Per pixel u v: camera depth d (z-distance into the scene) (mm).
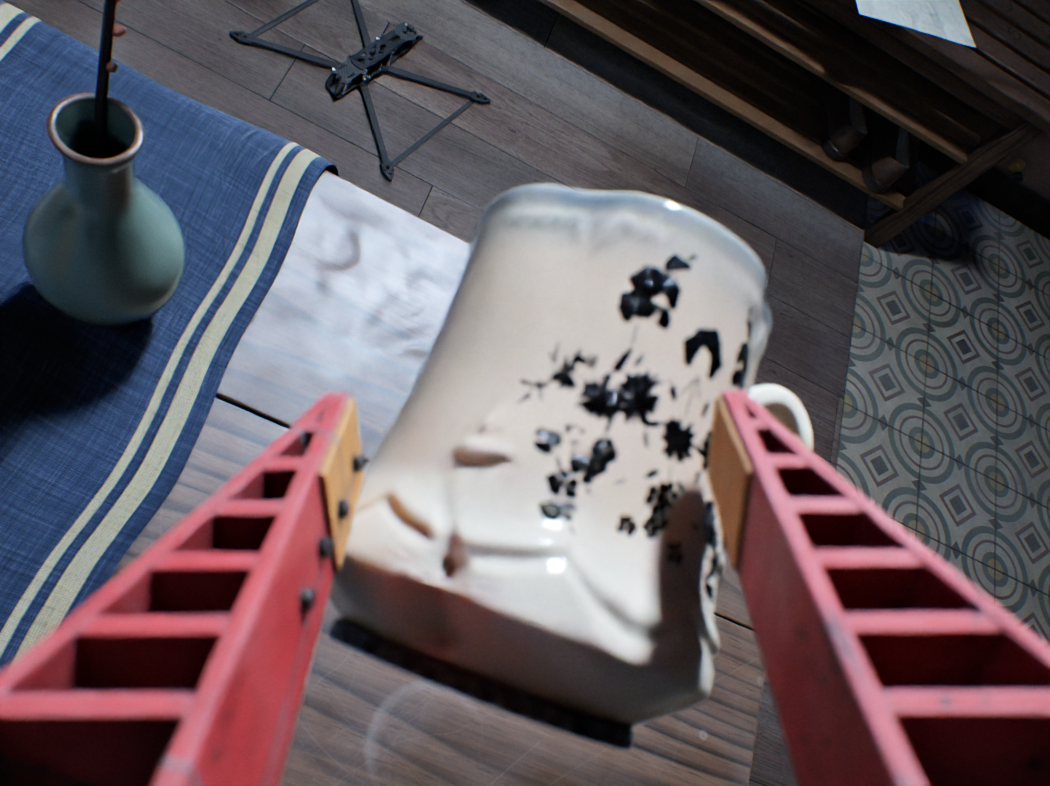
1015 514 1792
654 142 1794
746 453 131
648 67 1876
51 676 94
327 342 531
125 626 97
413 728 465
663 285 157
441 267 583
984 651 97
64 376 463
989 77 1530
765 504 120
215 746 86
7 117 505
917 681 99
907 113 1678
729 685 548
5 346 457
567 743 494
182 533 112
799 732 105
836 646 93
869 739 83
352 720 455
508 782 474
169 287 447
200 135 548
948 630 95
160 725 86
